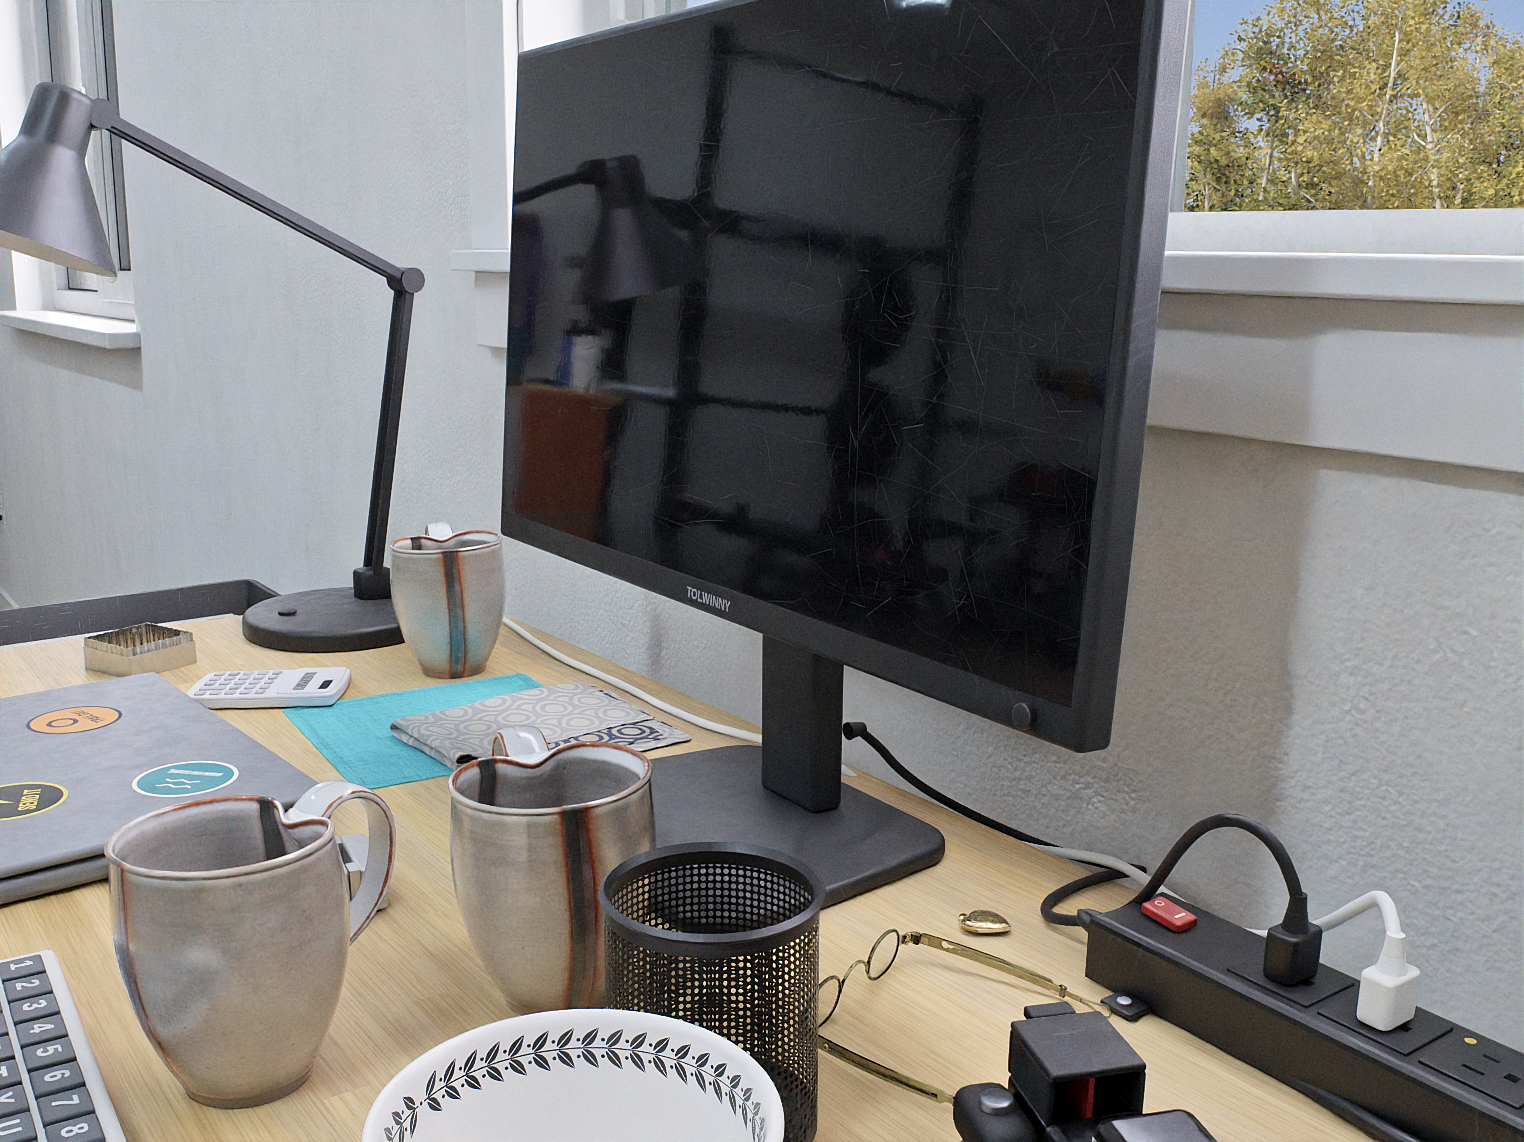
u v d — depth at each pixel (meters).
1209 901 0.784
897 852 0.765
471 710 0.992
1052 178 0.558
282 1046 0.535
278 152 1.820
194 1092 0.545
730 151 0.739
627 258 0.831
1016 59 0.570
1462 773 0.656
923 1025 0.612
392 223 1.556
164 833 0.569
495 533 1.130
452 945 0.680
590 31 1.311
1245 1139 0.531
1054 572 0.568
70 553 3.280
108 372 2.740
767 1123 0.406
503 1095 0.453
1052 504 0.567
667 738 0.964
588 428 0.881
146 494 2.610
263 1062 0.534
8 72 3.354
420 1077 0.429
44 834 0.746
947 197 0.607
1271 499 0.721
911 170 0.625
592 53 0.853
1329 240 0.772
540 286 0.925
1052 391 0.564
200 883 0.506
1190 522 0.763
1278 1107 0.552
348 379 1.718
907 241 0.630
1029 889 0.746
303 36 1.703
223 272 2.068
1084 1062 0.436
